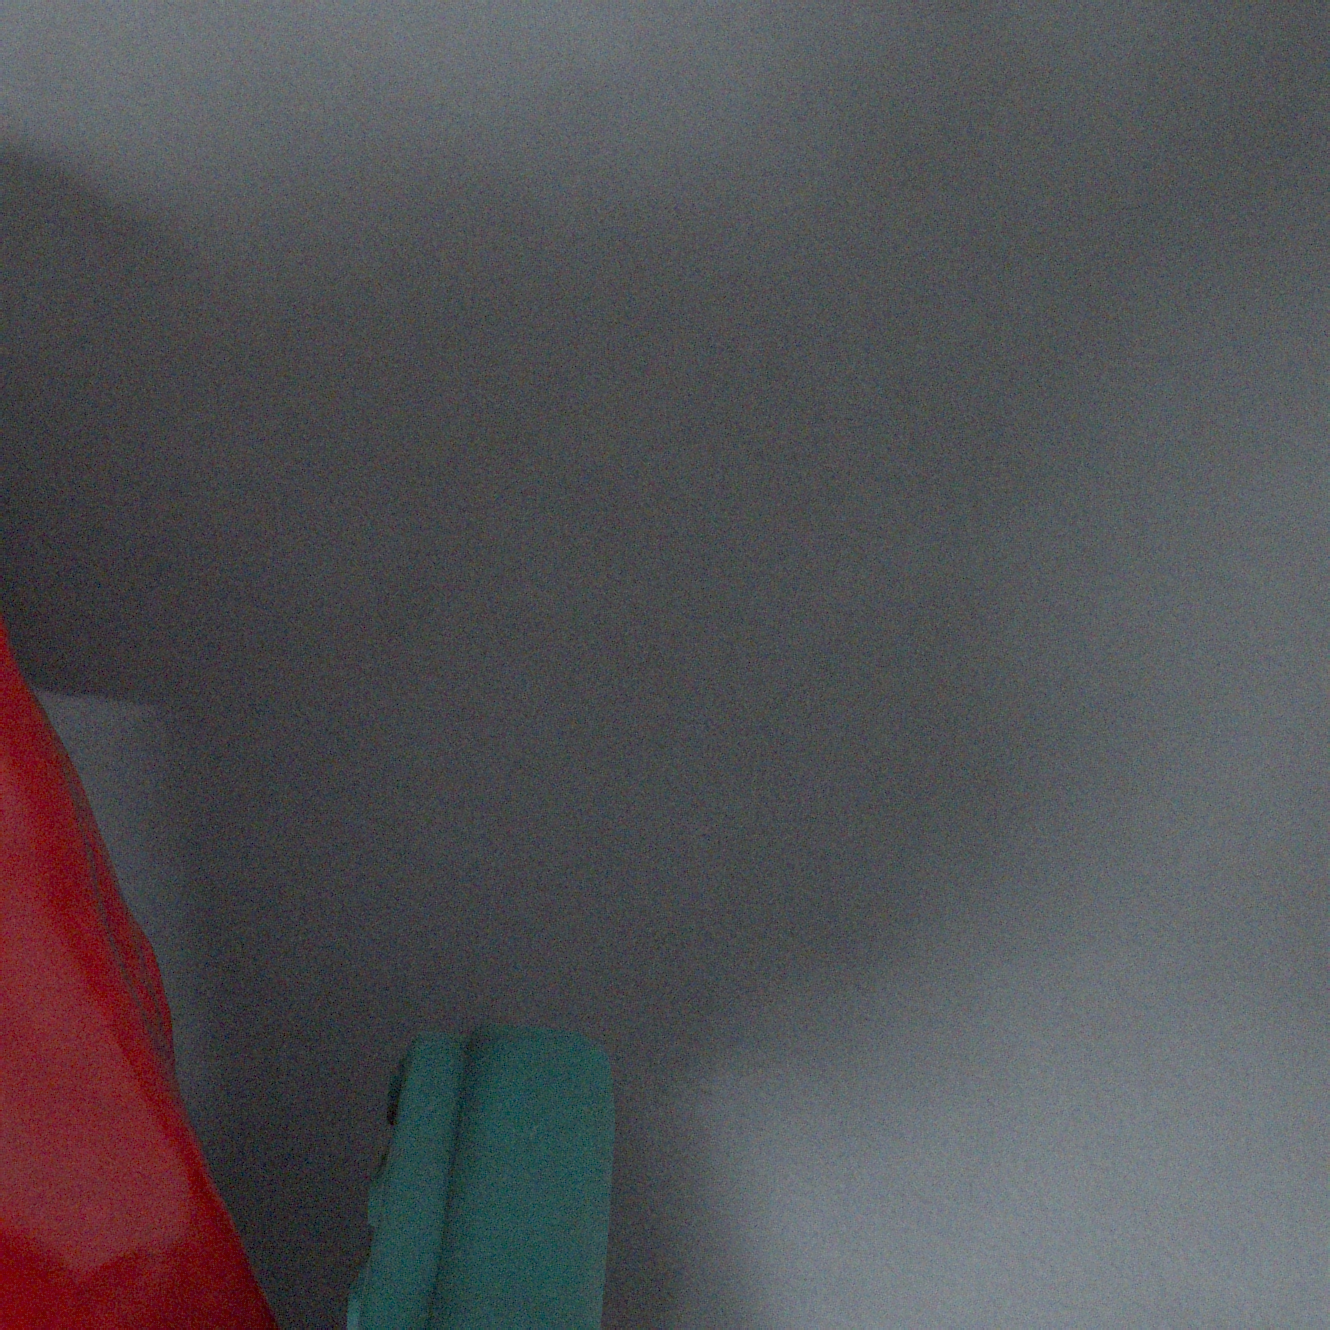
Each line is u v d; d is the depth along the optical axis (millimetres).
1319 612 164
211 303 155
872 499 161
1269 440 162
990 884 165
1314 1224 171
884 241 158
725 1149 167
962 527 161
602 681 161
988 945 166
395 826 162
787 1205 168
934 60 156
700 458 159
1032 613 163
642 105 155
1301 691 165
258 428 157
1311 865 167
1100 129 158
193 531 157
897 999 166
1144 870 166
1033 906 166
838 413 160
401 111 154
